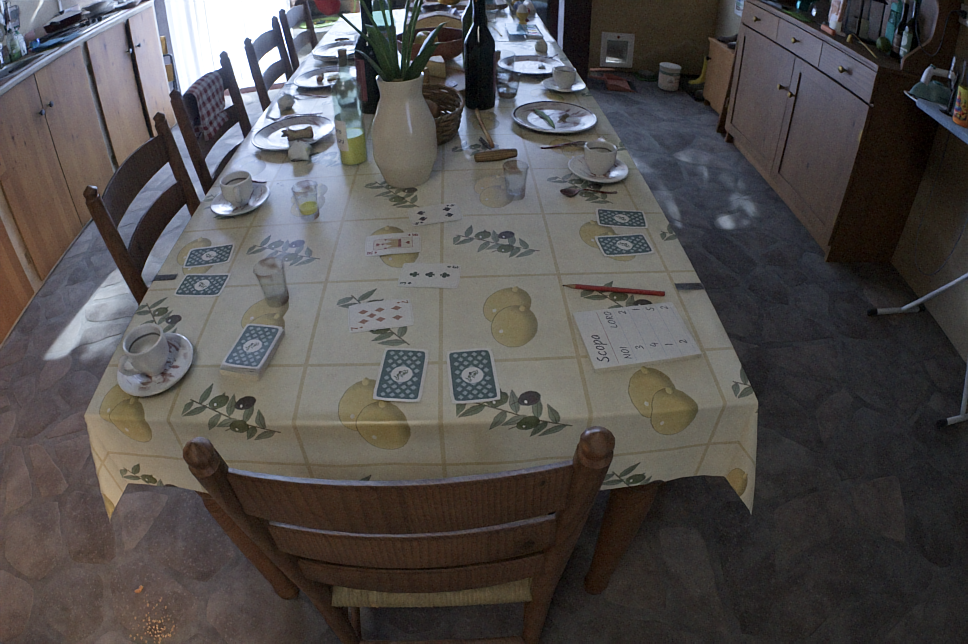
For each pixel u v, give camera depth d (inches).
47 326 75.24
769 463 56.38
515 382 27.13
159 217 43.11
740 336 72.19
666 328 29.33
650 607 45.27
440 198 40.29
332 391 26.76
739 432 27.00
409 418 25.54
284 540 22.11
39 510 50.29
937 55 60.18
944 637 35.88
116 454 26.98
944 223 69.52
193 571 47.54
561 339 29.29
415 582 25.06
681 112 134.07
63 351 71.02
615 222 37.68
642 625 43.94
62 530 48.91
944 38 58.17
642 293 31.79
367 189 41.62
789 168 93.62
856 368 66.37
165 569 47.36
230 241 36.90
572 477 18.88
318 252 35.57
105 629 41.05
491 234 36.68
